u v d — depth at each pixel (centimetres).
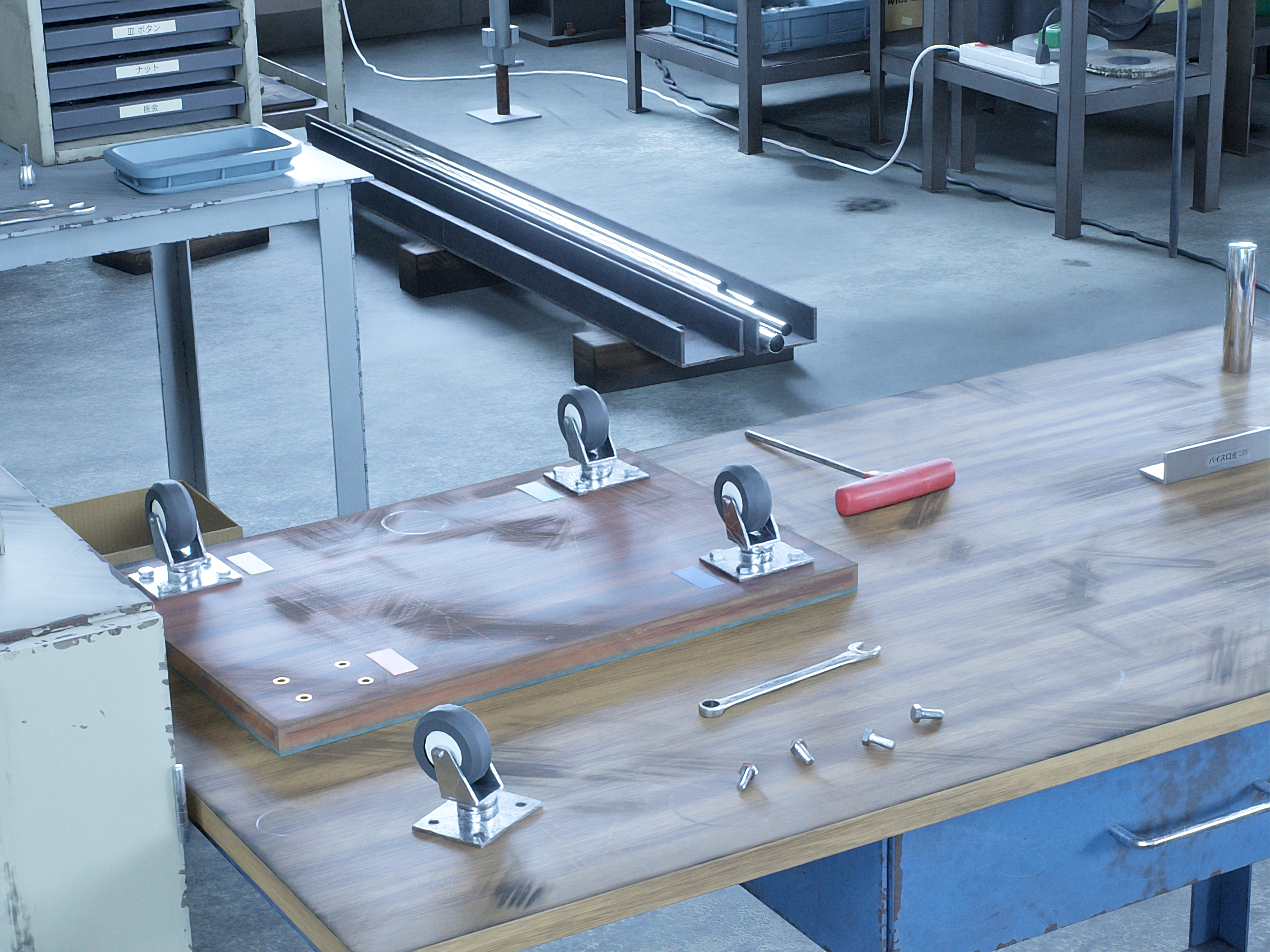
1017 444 233.3
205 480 386.8
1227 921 283.0
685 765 178.8
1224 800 190.9
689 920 331.4
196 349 380.3
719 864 167.2
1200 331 260.9
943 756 179.1
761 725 184.0
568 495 218.4
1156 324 544.6
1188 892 334.9
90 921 173.2
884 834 173.2
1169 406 241.4
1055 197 602.5
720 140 693.4
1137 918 329.4
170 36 336.4
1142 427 236.5
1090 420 238.5
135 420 505.4
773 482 226.3
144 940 175.6
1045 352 529.9
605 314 517.1
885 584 205.8
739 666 192.8
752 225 619.0
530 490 219.6
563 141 696.3
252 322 559.8
